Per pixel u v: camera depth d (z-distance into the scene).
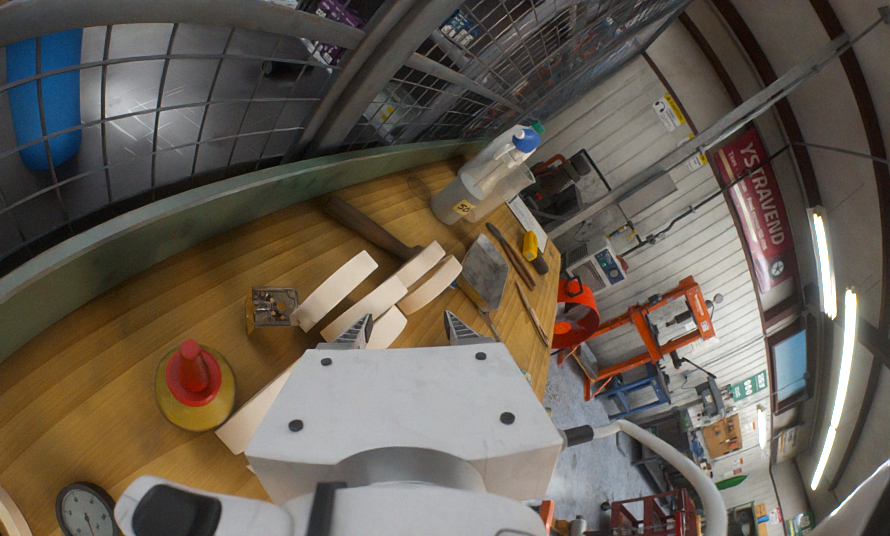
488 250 0.718
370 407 0.109
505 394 0.118
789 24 0.774
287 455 0.078
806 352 2.039
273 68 0.443
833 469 1.445
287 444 0.082
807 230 1.795
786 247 1.884
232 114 0.358
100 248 0.120
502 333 0.614
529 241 0.958
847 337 1.071
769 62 1.256
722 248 2.266
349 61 0.276
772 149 1.740
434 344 0.453
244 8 0.129
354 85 0.316
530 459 0.089
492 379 0.130
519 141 0.498
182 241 0.218
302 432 0.090
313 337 0.312
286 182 0.306
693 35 1.658
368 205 0.500
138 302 0.175
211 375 0.118
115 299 0.157
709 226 2.257
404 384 0.126
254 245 0.305
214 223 0.247
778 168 1.775
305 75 0.556
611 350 3.281
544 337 0.729
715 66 1.687
